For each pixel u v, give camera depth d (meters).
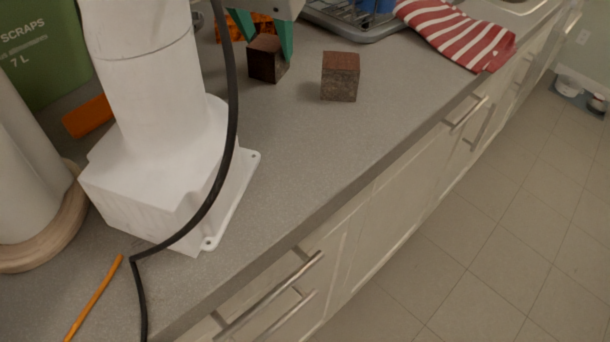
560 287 1.180
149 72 0.215
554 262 1.257
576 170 1.618
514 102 1.484
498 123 1.471
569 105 2.028
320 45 0.557
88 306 0.257
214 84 0.479
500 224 1.393
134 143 0.263
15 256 0.272
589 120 1.928
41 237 0.288
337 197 0.361
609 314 1.092
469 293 1.188
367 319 1.134
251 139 0.404
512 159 1.661
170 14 0.201
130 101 0.228
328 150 0.394
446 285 1.213
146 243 0.309
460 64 0.527
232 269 0.295
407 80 0.495
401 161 0.585
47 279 0.276
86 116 0.427
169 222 0.259
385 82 0.489
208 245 0.304
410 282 1.226
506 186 1.538
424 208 1.131
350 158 0.386
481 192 1.513
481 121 1.054
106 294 0.272
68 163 0.353
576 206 1.454
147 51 0.204
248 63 0.472
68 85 0.461
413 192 0.850
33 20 0.367
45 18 0.378
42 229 0.292
